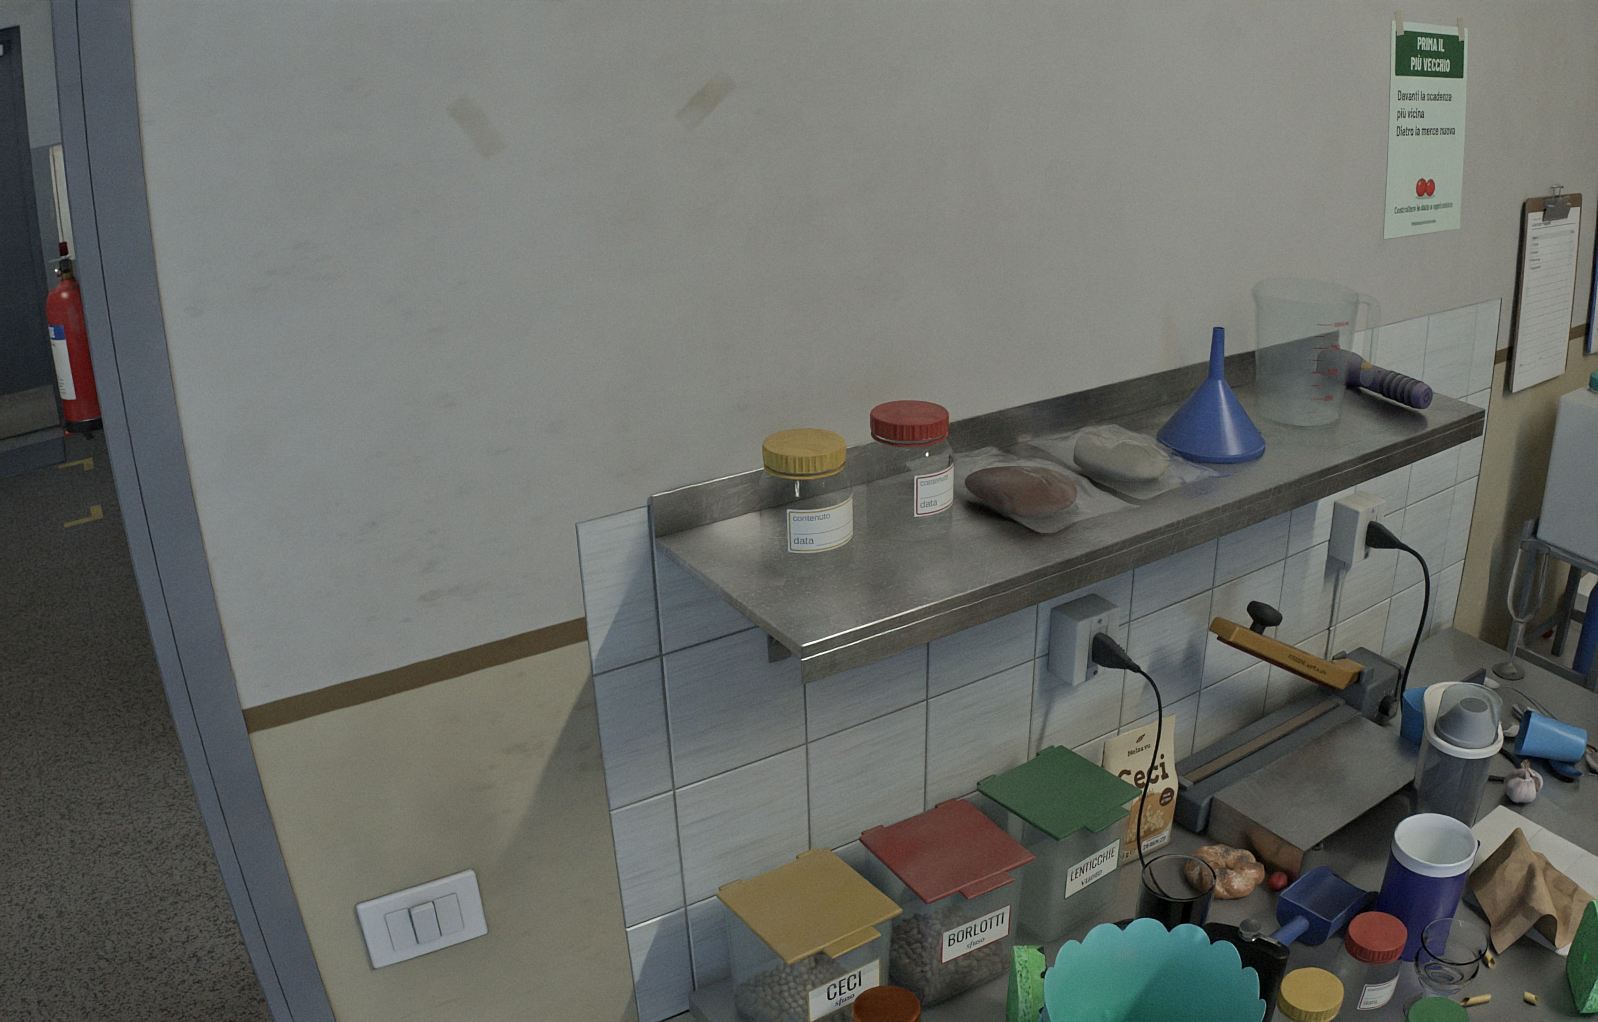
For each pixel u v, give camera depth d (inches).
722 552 44.45
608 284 41.98
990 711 57.85
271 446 37.65
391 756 43.00
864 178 45.78
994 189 48.94
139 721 138.61
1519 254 72.26
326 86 35.09
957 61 46.23
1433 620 79.00
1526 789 59.68
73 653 153.63
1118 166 51.92
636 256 42.19
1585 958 46.52
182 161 33.52
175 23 32.05
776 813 53.04
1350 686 66.96
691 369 44.59
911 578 42.20
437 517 41.34
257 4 33.15
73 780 126.61
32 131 215.20
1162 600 62.00
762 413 46.65
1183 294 56.24
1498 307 72.39
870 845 51.84
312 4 34.01
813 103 43.75
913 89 45.65
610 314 42.36
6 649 154.28
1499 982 48.60
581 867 48.70
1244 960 47.07
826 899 48.75
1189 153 53.88
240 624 38.74
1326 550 68.85
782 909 48.27
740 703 50.23
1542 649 87.14
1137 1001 43.72
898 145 46.08
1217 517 47.00
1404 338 67.16
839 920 47.57
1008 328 51.43
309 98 34.94
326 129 35.52
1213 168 54.95
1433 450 54.53
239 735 39.50
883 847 51.68
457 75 37.09
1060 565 43.12
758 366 45.95
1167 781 59.08
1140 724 64.30
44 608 165.83
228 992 98.14
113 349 33.89
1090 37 49.11
